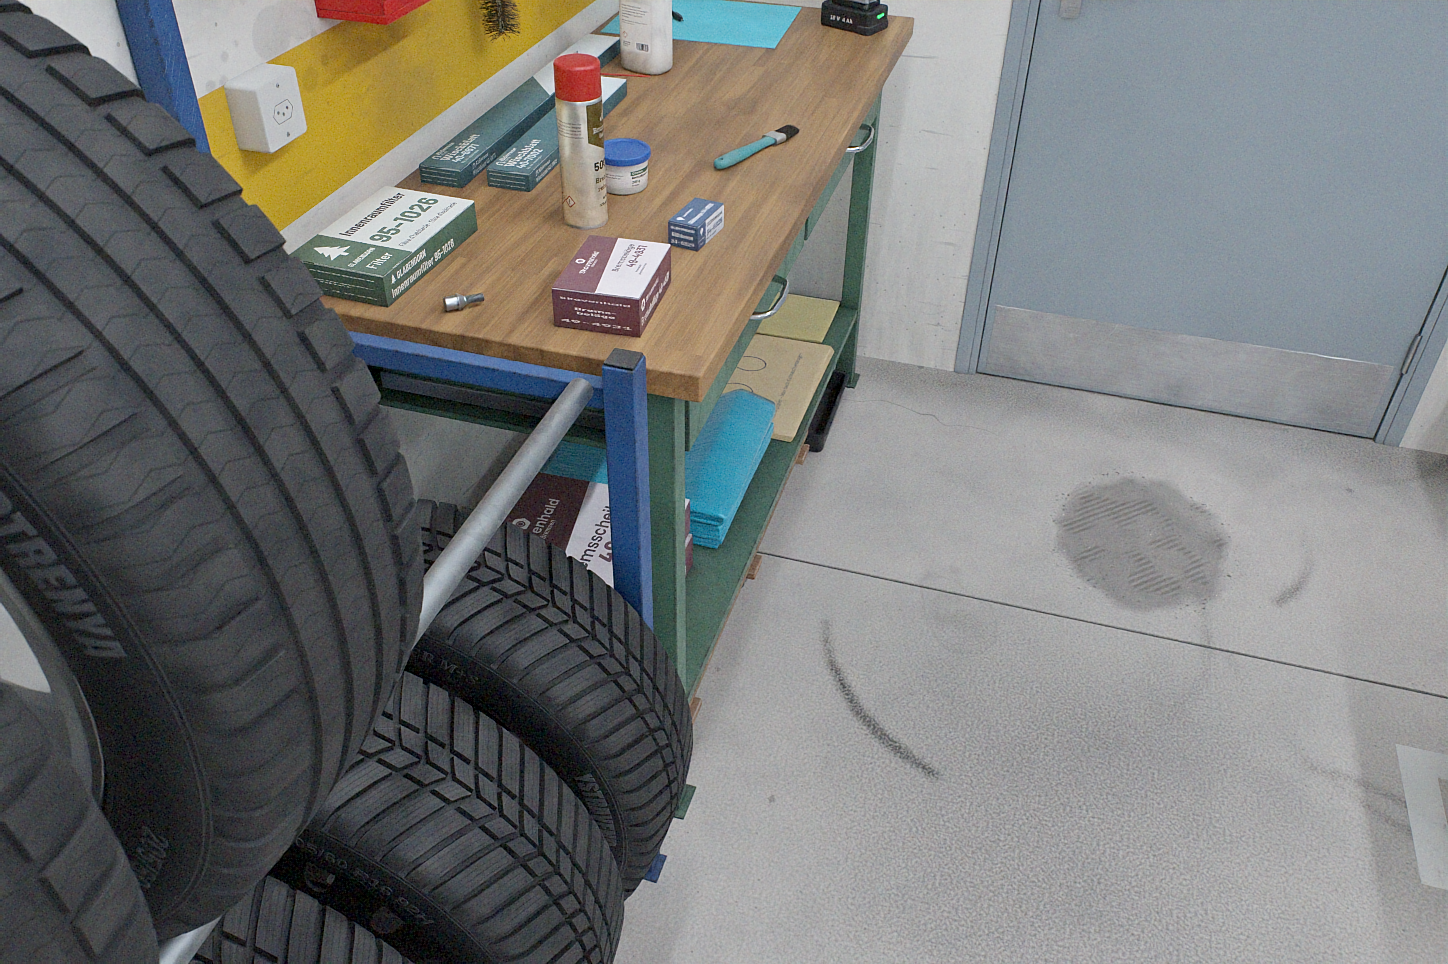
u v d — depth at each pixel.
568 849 1.256
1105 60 2.548
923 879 1.895
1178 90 2.539
